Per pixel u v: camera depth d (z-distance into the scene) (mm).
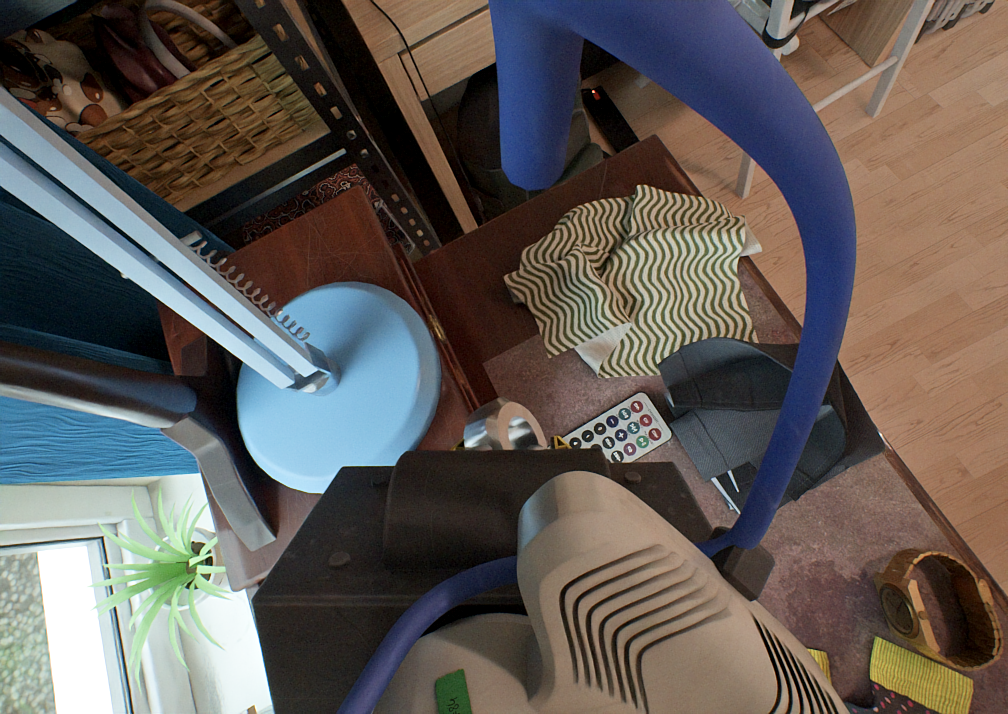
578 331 491
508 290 529
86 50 566
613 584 91
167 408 303
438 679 108
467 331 523
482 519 149
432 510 150
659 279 483
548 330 504
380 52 705
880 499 417
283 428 334
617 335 489
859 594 401
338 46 1233
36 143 178
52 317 430
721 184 1367
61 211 196
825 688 106
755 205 1334
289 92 596
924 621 358
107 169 489
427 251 970
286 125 631
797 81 1417
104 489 644
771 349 426
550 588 92
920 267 1218
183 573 601
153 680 586
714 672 96
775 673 101
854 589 402
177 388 311
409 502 152
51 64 526
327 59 699
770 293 482
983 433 1097
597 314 470
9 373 226
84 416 391
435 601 110
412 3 705
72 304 424
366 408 328
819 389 86
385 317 345
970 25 1377
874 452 412
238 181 647
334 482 195
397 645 103
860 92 1376
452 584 113
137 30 547
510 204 1195
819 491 426
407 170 1553
